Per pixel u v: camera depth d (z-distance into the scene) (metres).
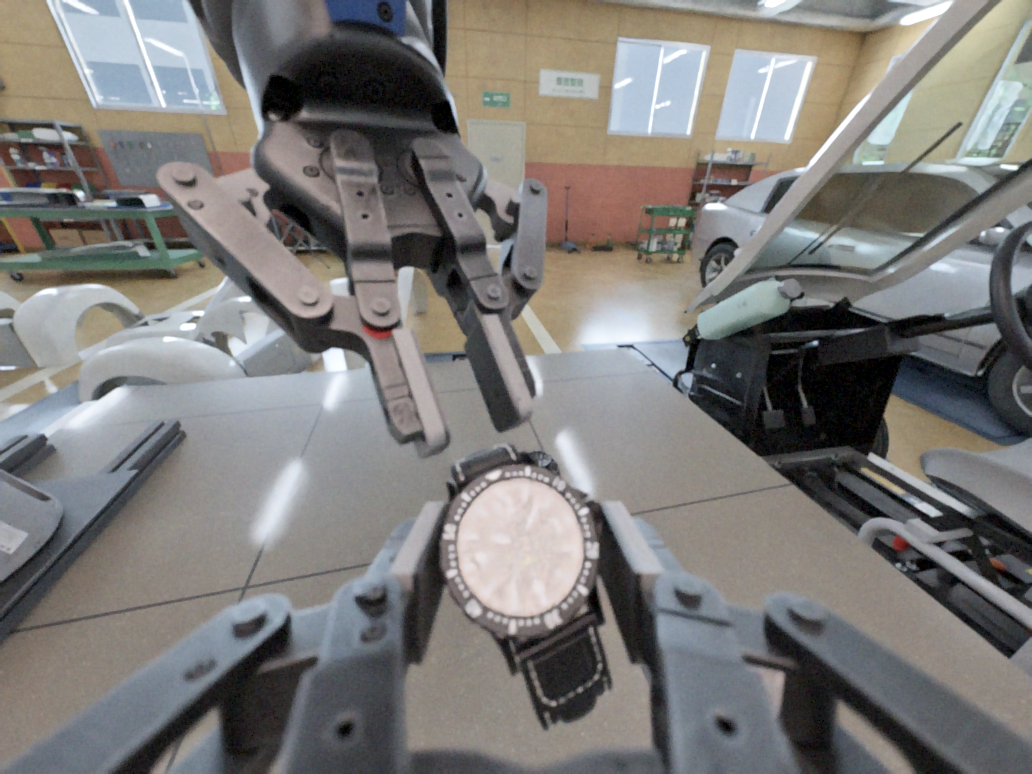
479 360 0.132
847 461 1.264
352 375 0.934
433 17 0.151
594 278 5.161
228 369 1.853
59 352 2.452
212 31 0.148
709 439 0.729
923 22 6.141
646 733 0.335
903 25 6.402
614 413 0.805
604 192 7.410
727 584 0.463
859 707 0.052
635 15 6.173
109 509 0.527
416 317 3.530
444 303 3.953
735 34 6.566
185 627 0.406
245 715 0.060
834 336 1.072
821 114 7.493
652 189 7.560
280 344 2.237
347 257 0.121
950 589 0.832
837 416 1.370
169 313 3.082
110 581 0.450
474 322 0.132
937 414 2.183
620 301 4.166
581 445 0.704
